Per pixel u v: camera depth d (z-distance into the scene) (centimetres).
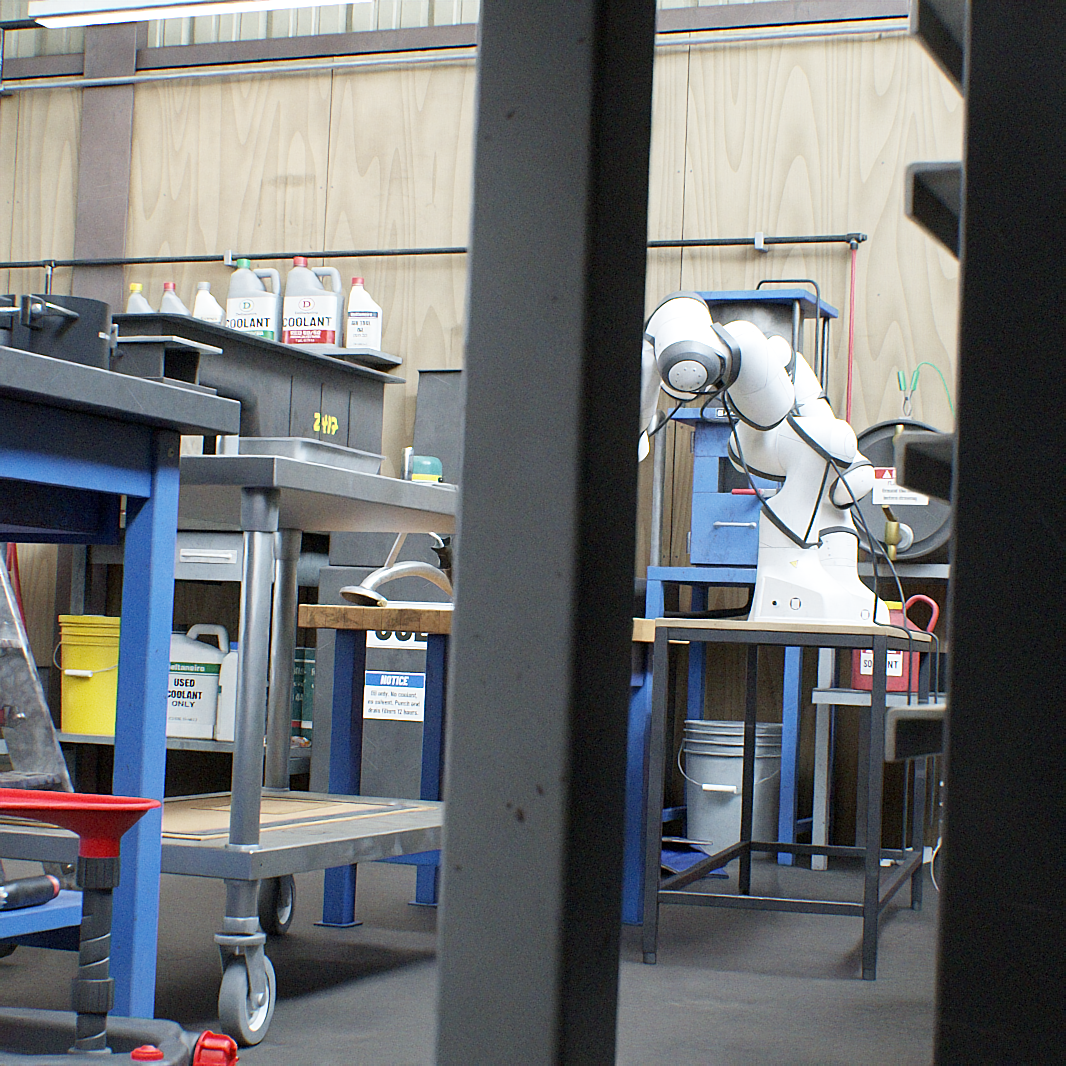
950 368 634.7
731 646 654.1
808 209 653.7
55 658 739.1
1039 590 82.9
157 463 276.6
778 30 660.8
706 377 390.4
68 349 256.7
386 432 701.3
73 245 750.6
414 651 620.1
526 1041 68.7
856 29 645.9
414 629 417.7
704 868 443.8
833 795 626.4
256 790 297.4
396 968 375.8
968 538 84.0
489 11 71.4
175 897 461.8
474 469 70.6
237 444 301.8
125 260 735.2
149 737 275.8
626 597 73.0
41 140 758.3
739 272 660.5
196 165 734.2
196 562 651.8
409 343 700.3
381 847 331.3
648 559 665.6
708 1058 304.4
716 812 601.3
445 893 70.0
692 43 665.5
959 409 84.5
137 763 274.8
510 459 70.1
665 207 670.7
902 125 644.6
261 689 298.2
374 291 706.2
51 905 267.8
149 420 269.0
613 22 70.8
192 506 350.7
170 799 371.0
